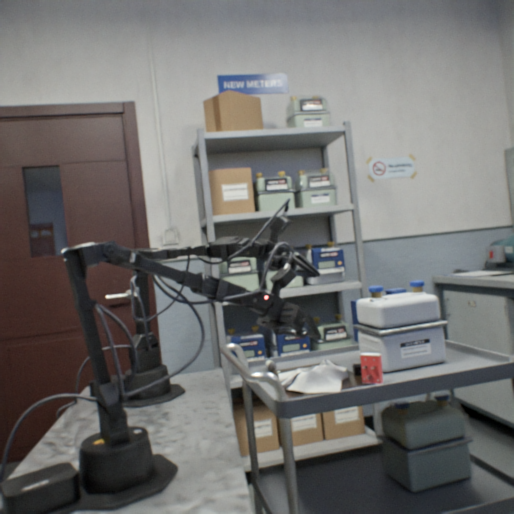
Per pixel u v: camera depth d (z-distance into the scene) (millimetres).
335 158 3022
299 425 2627
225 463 965
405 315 1339
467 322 2852
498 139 3245
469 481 1368
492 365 1224
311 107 2684
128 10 2800
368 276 3048
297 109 2690
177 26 2852
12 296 2649
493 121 3240
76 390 1462
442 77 3175
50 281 2688
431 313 1360
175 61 2845
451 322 3009
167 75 2835
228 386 2448
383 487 1383
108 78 2770
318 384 1237
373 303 1356
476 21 3232
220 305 2449
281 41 2971
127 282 2766
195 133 2858
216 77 2890
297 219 2967
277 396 1106
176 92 2842
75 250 893
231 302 1044
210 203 2450
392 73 3108
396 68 3114
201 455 1015
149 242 2779
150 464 929
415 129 3131
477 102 3221
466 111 3204
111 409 884
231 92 2563
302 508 1316
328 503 1328
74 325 2707
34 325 2667
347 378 1306
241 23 2926
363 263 2601
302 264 1213
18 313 2653
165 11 2840
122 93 2783
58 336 2690
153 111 2815
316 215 2805
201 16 2880
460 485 1352
